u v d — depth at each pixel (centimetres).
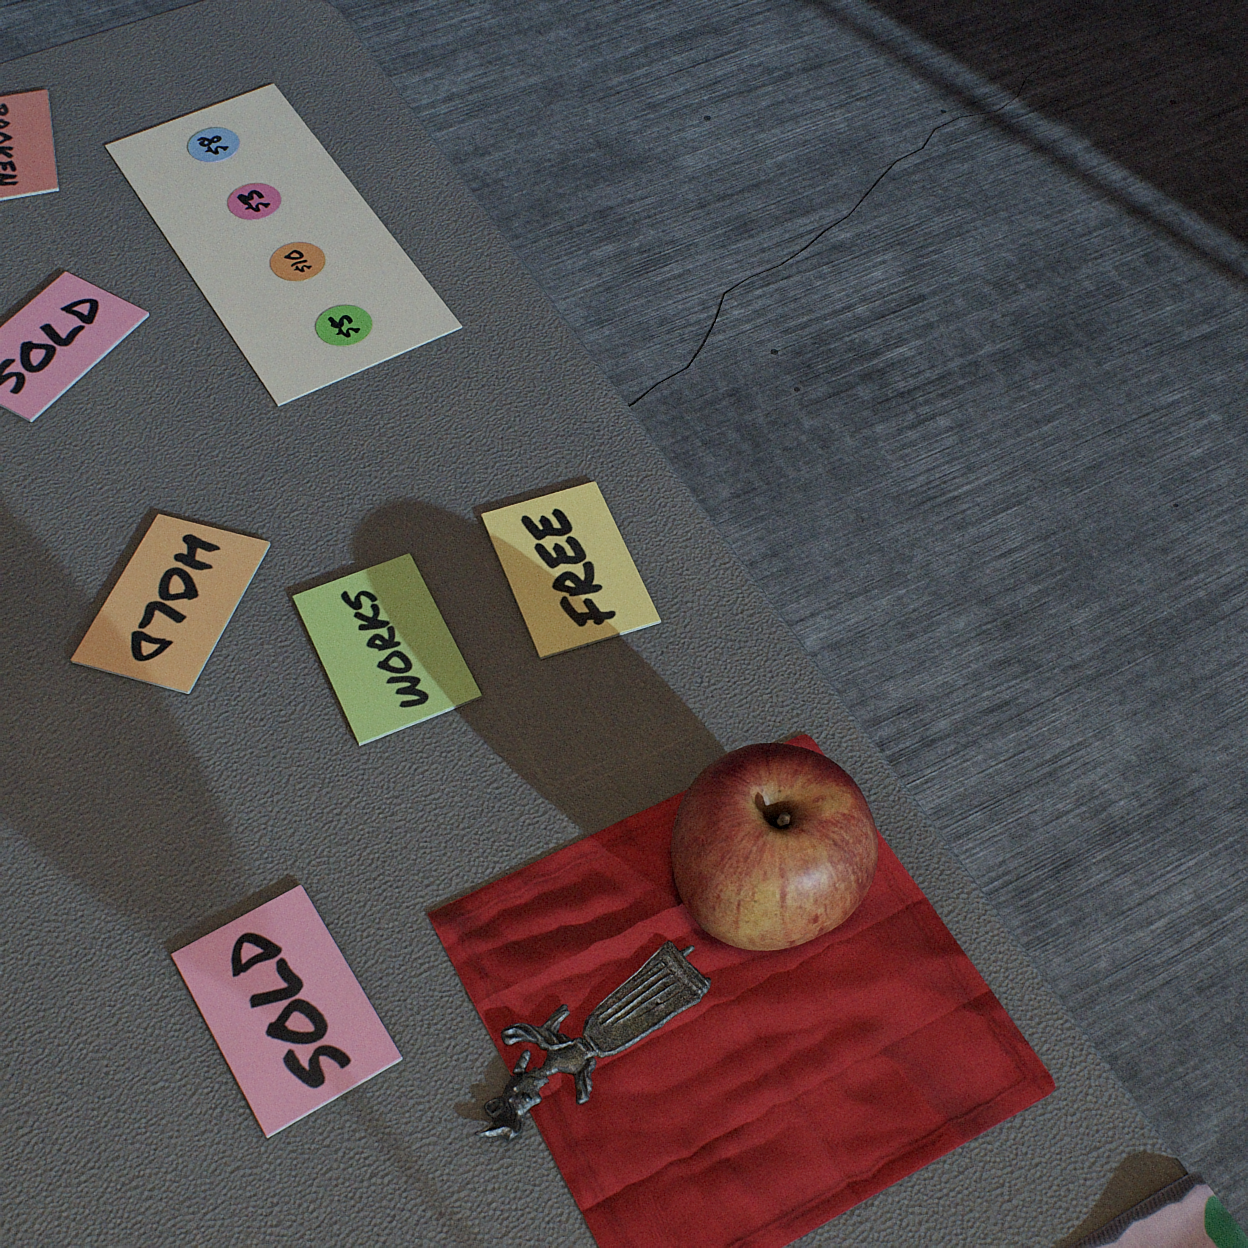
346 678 66.8
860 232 189.0
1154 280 184.5
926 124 199.3
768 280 184.9
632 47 207.8
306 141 85.0
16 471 73.1
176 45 89.6
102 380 76.1
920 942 60.4
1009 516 166.2
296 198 82.6
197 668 67.0
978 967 60.0
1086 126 198.9
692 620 68.5
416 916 61.2
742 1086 57.5
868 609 160.0
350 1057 58.0
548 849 62.7
